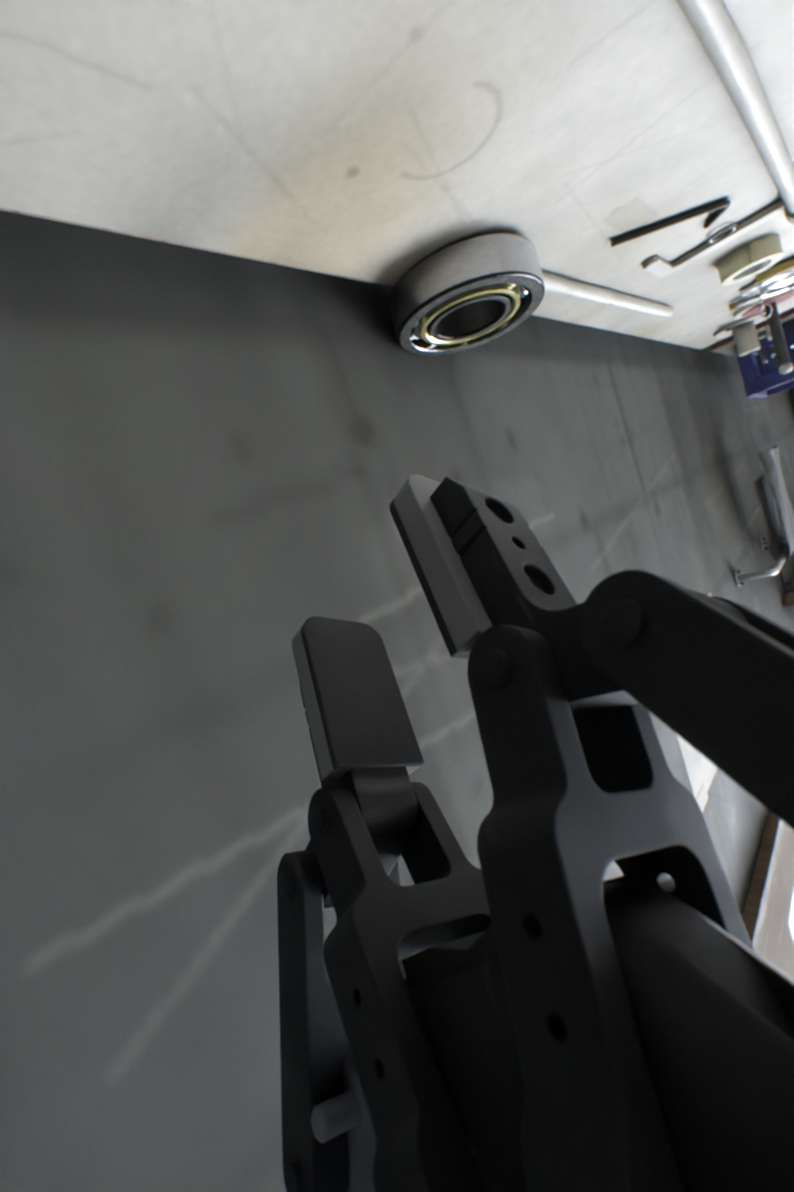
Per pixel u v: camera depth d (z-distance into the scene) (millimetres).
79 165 200
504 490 497
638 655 58
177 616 263
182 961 239
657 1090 52
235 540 293
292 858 111
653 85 263
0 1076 190
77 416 245
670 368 972
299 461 333
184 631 264
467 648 82
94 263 261
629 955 57
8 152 185
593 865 59
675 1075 51
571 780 63
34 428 231
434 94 223
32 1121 194
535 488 540
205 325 300
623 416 756
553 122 265
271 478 316
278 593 307
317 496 338
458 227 329
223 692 274
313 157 235
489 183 296
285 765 292
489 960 70
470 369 490
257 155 223
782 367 801
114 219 231
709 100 289
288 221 270
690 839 73
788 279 693
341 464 357
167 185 223
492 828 65
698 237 474
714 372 1233
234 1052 248
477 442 478
